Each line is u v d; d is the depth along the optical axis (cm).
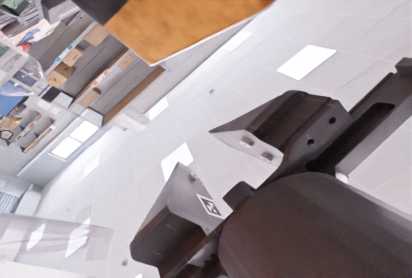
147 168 432.0
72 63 262.2
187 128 429.0
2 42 37.2
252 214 7.5
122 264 309.9
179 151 396.7
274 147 9.3
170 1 11.6
